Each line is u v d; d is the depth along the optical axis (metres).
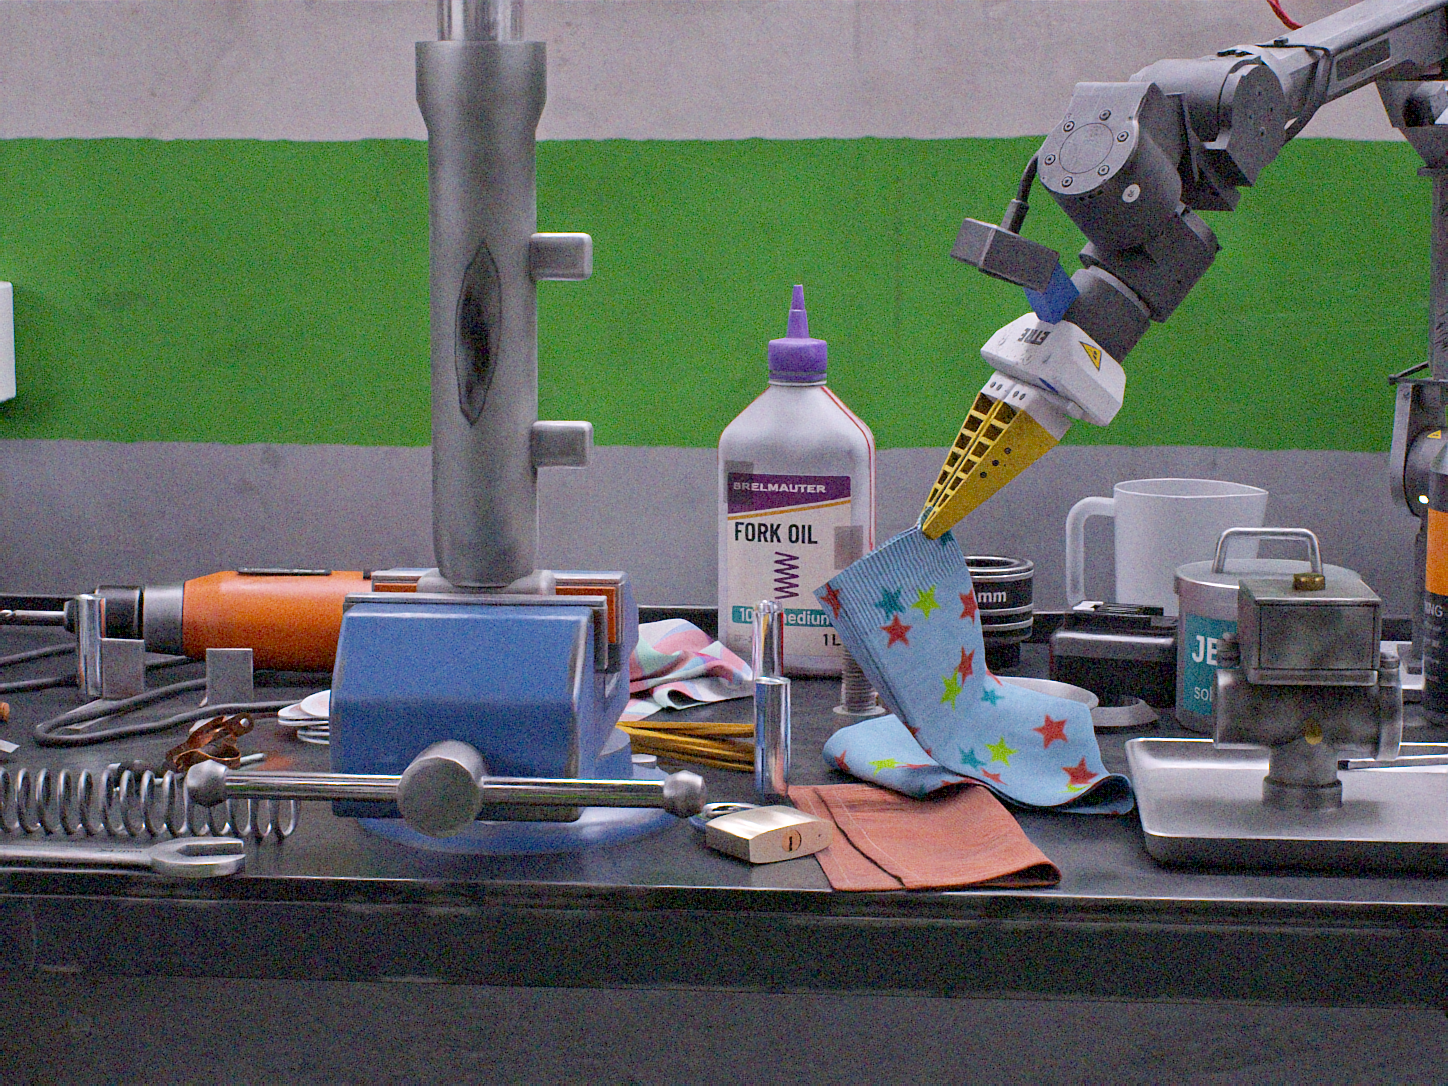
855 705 1.704
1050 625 2.026
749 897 1.404
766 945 1.407
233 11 2.044
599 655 1.392
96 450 2.100
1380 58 1.696
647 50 2.024
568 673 1.346
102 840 1.491
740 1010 2.120
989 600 1.905
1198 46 1.992
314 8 2.039
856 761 1.609
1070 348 1.536
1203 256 1.567
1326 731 1.530
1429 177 1.991
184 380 2.086
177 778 1.616
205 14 2.046
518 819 1.348
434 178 1.388
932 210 2.024
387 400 2.076
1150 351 2.025
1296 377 2.019
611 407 2.063
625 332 2.054
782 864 1.448
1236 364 2.021
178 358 2.084
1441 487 1.748
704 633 1.914
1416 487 1.874
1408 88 1.834
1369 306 2.008
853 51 2.012
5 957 1.441
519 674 1.347
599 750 1.493
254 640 1.872
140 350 2.086
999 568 1.909
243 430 2.088
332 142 2.052
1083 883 1.413
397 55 2.039
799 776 1.634
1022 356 1.571
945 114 2.013
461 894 1.417
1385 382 2.014
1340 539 2.033
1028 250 1.541
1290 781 1.540
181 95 2.056
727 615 1.914
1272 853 1.432
